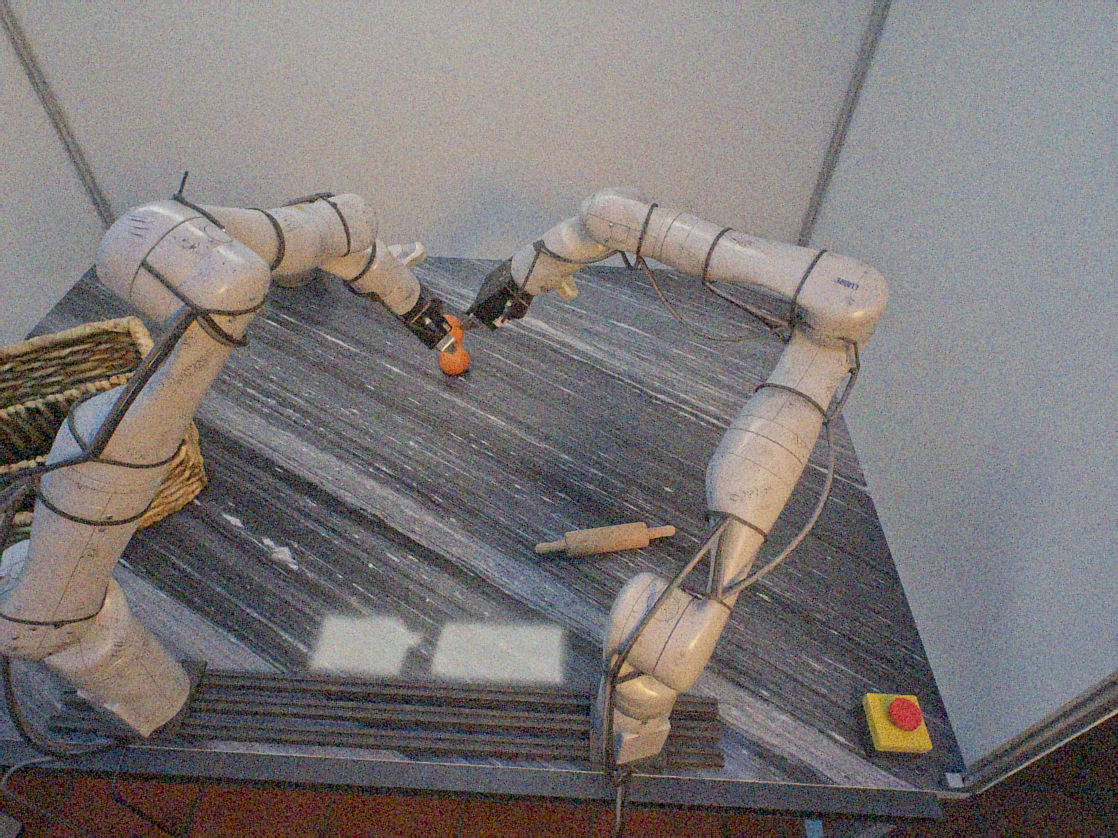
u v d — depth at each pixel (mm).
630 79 1388
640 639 662
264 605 1034
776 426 707
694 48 1341
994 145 918
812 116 1426
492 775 882
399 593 1056
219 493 1178
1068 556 745
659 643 654
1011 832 1531
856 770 899
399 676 965
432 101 1437
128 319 1099
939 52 1073
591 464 1255
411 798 1536
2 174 1366
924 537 1039
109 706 807
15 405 1035
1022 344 840
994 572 869
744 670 990
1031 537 805
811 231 1599
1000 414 875
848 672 993
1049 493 779
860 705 936
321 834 1482
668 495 1210
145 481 603
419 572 1084
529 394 1379
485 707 939
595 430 1316
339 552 1104
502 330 1521
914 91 1147
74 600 654
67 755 771
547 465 1249
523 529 1148
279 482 1199
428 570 1087
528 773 885
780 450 700
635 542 1103
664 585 694
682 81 1387
